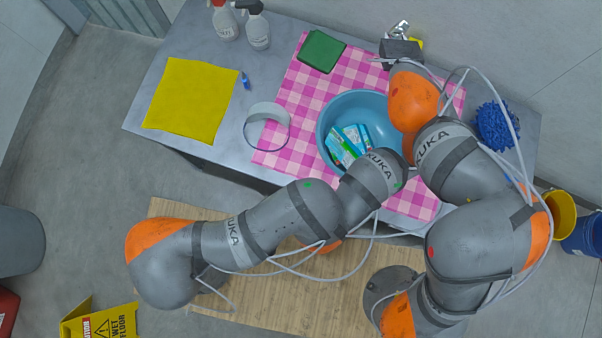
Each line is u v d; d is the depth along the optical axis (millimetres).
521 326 2008
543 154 1710
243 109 1312
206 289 1158
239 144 1290
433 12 1086
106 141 2223
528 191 492
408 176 1054
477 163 588
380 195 918
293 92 1323
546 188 2137
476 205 517
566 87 1106
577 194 1992
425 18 1134
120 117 2251
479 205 515
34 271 2065
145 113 1312
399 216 1246
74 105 2271
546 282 2056
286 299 1218
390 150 966
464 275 497
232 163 1278
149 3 1634
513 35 1007
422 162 660
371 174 907
